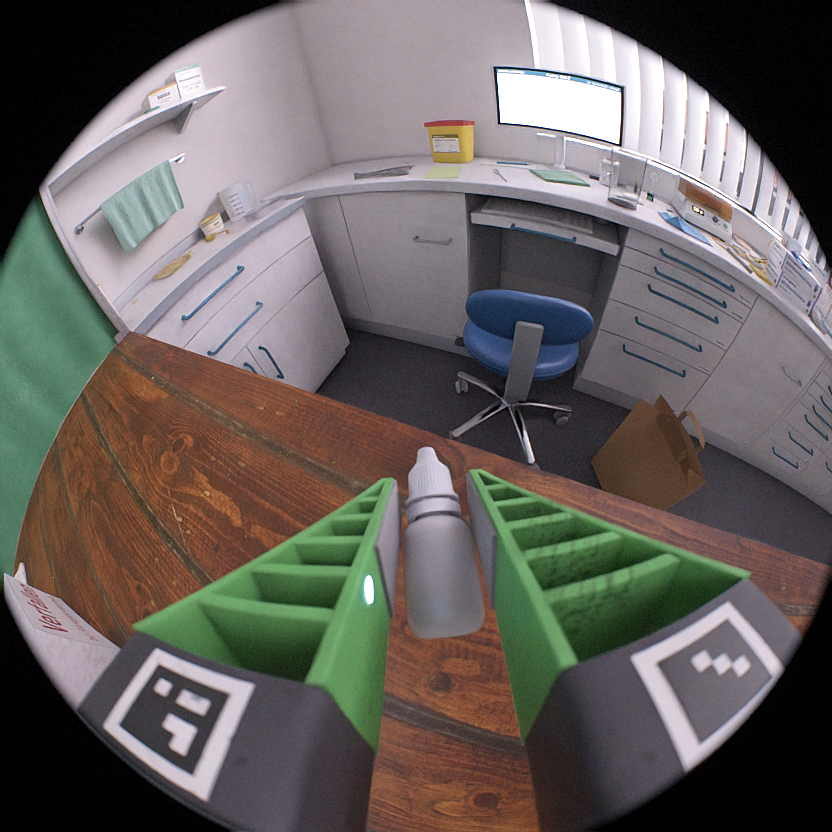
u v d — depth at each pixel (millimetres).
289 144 967
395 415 1341
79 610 149
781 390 538
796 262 250
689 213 536
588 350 1068
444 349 1510
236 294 824
